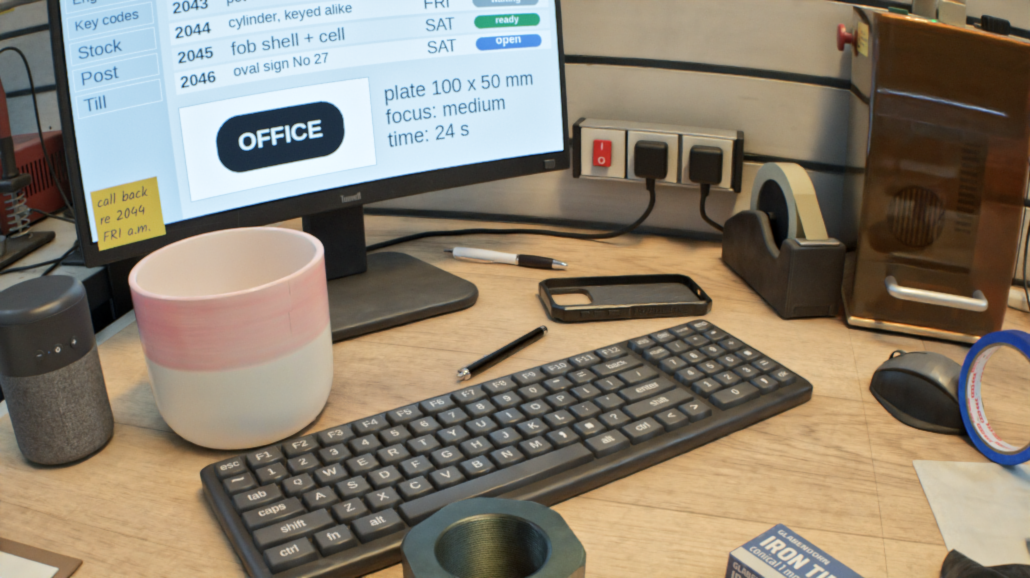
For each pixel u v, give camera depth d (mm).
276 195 754
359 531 495
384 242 986
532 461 549
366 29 734
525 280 878
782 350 721
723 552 491
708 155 864
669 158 903
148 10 634
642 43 890
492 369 707
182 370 567
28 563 494
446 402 611
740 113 892
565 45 920
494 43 799
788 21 820
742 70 876
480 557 472
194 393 574
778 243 809
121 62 641
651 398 611
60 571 491
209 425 587
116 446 625
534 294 844
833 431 601
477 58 796
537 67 831
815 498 531
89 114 645
